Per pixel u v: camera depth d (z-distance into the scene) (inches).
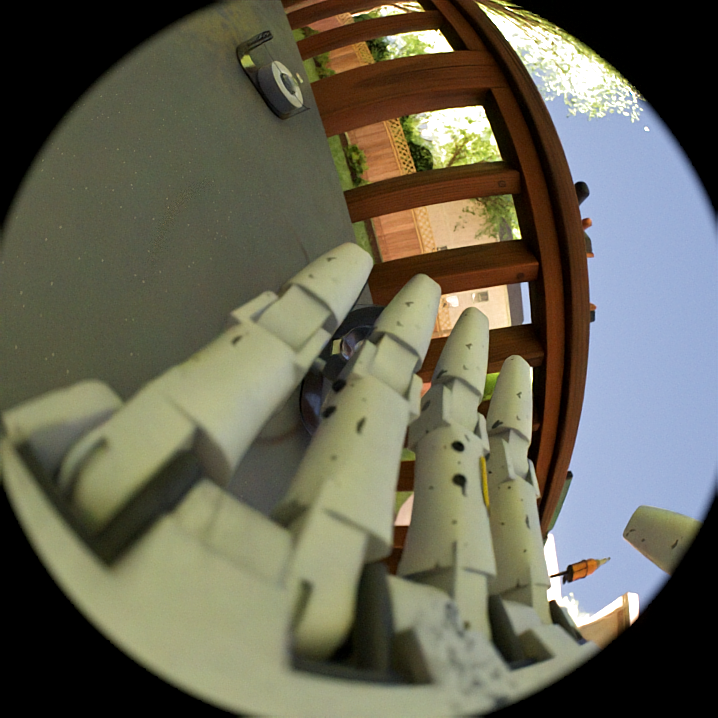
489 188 13.34
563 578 24.55
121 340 2.58
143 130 2.40
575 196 10.73
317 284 2.07
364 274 2.46
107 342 2.37
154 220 3.06
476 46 8.16
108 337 2.39
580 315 13.40
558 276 13.77
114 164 2.10
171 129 2.99
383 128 231.74
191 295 3.84
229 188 4.77
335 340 7.27
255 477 4.59
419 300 2.71
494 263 15.10
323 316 2.02
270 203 6.31
